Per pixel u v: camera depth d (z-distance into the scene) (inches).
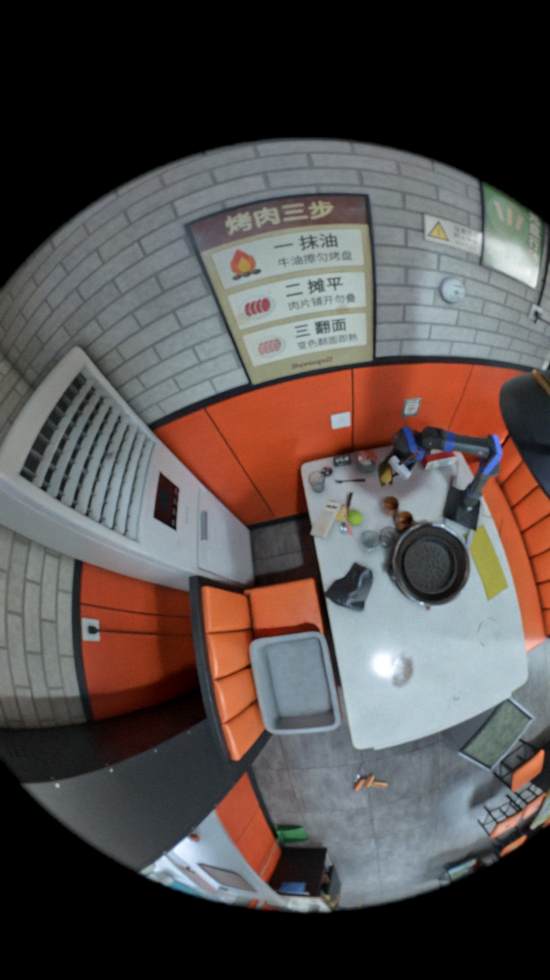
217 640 34.27
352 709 30.65
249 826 26.90
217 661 32.07
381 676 32.10
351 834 29.74
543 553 38.07
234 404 33.09
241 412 34.90
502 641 29.50
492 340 22.91
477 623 31.97
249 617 49.69
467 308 18.69
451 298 17.01
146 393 26.20
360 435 44.95
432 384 33.51
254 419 36.89
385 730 28.12
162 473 34.36
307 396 34.38
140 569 32.76
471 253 9.77
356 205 7.13
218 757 23.73
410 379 32.58
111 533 21.67
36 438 11.81
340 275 16.56
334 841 28.36
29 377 12.04
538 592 39.94
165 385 26.26
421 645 32.80
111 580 31.51
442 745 42.41
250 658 43.42
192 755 19.38
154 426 32.10
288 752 49.66
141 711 25.17
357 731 28.87
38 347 9.61
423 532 36.65
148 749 13.91
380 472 35.57
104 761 8.29
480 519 38.41
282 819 36.49
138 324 16.51
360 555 40.08
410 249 12.14
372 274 16.22
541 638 35.00
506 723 26.13
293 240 11.89
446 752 40.82
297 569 70.97
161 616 42.41
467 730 31.00
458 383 32.94
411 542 37.34
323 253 13.73
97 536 20.07
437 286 16.56
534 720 34.62
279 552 73.80
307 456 48.74
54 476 14.47
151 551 28.69
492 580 33.92
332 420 39.72
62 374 12.63
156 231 6.13
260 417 36.76
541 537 38.14
